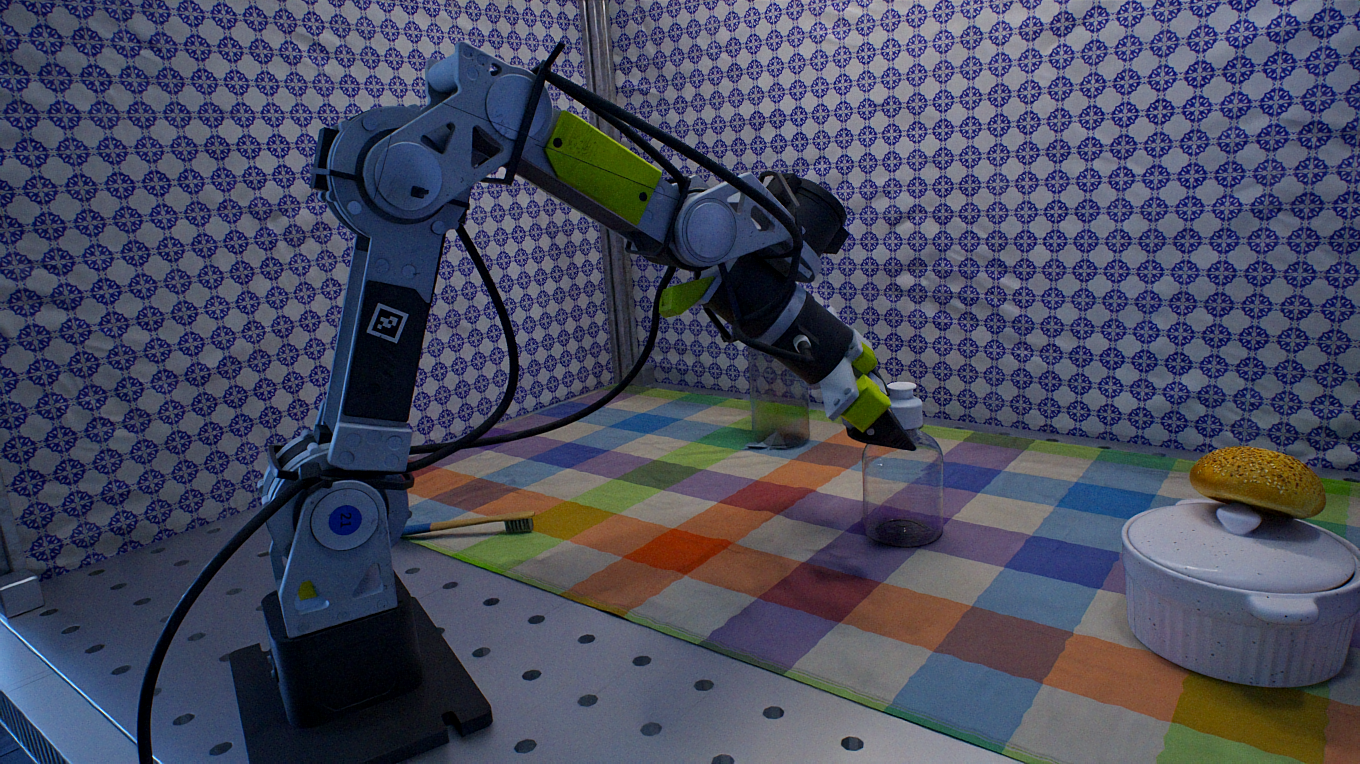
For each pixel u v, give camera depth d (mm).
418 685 537
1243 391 823
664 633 596
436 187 483
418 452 592
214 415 852
